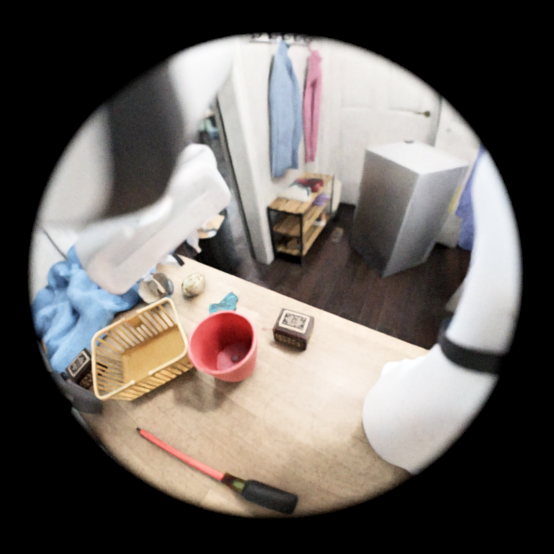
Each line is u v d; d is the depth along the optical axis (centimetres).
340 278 171.0
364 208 157.9
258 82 107.7
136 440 31.1
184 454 28.9
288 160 142.4
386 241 146.9
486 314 11.8
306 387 35.2
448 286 153.7
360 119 176.5
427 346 126.0
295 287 169.7
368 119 173.6
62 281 54.6
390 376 29.4
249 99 107.3
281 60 101.3
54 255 57.4
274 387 35.8
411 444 20.5
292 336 37.9
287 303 47.1
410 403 19.5
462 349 13.2
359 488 24.5
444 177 109.8
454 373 13.7
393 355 36.9
